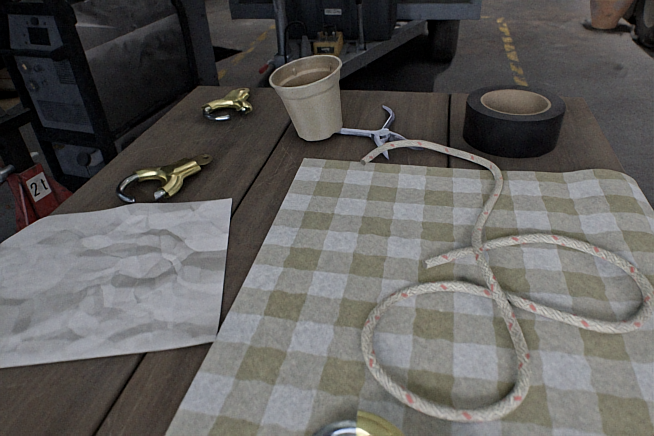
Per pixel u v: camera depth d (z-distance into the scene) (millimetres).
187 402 325
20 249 475
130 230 493
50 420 323
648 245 422
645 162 2099
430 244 449
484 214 469
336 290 405
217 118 692
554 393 316
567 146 597
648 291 369
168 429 309
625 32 3659
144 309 401
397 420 307
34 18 1547
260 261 440
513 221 470
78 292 422
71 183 1887
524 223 465
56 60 1481
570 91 2780
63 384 346
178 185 543
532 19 4086
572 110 682
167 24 1928
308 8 2097
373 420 294
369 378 333
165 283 426
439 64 3267
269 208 517
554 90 2803
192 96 796
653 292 368
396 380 331
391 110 692
